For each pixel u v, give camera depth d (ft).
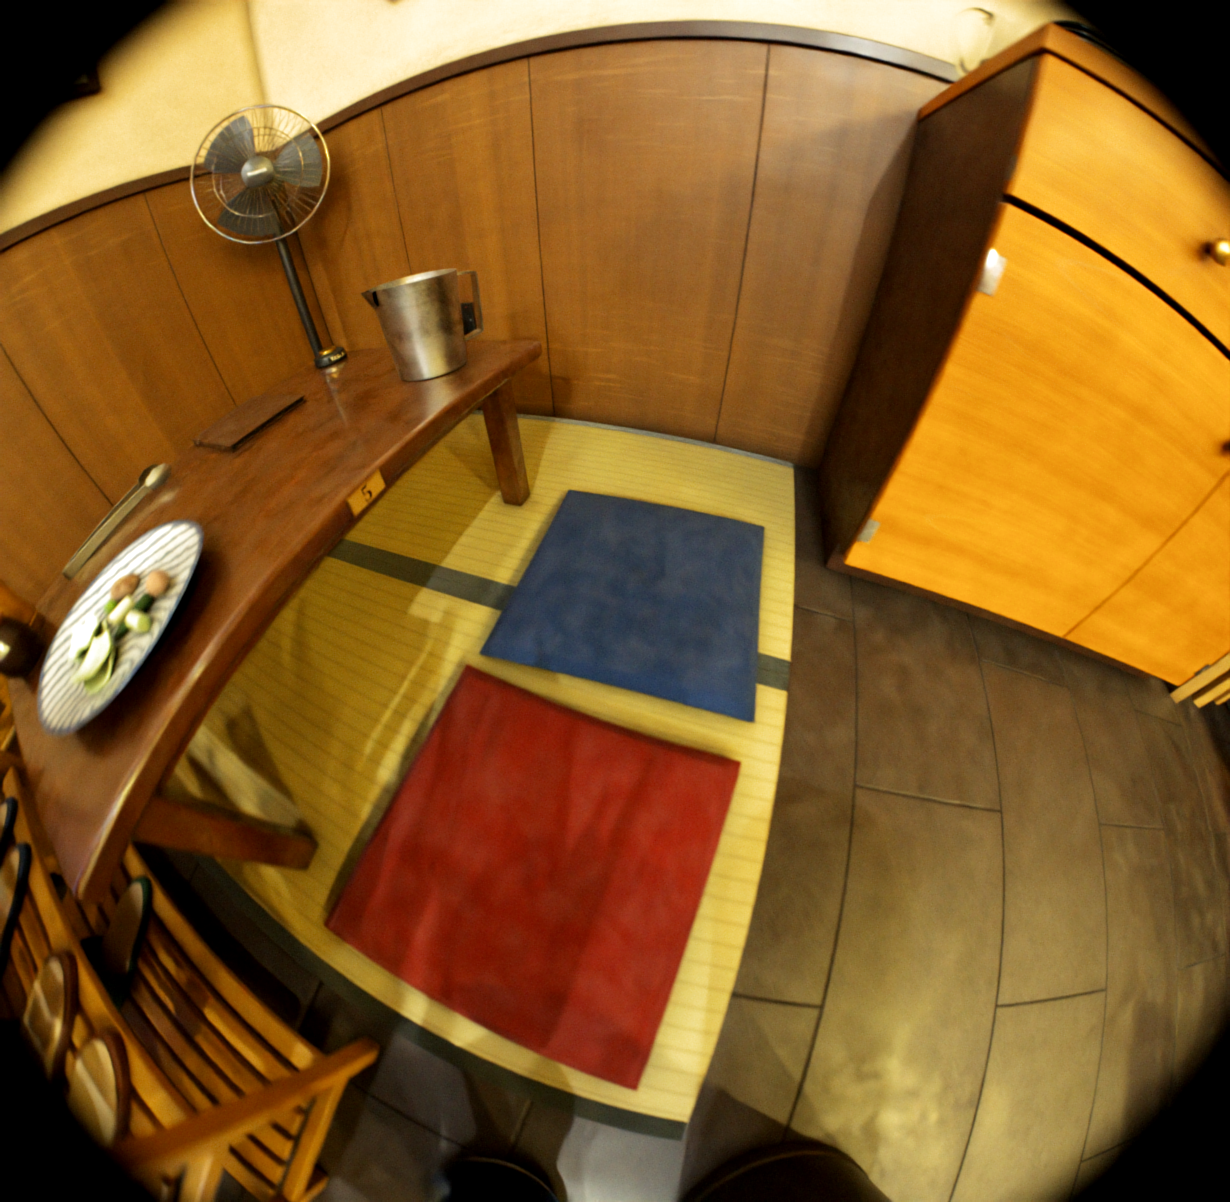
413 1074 0.821
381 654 1.969
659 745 1.584
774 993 1.059
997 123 0.452
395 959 1.012
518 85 1.347
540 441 3.263
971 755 1.585
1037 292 0.722
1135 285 0.466
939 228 1.014
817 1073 0.825
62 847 0.346
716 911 1.272
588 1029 0.906
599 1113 0.780
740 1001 1.053
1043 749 1.540
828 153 1.326
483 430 3.428
